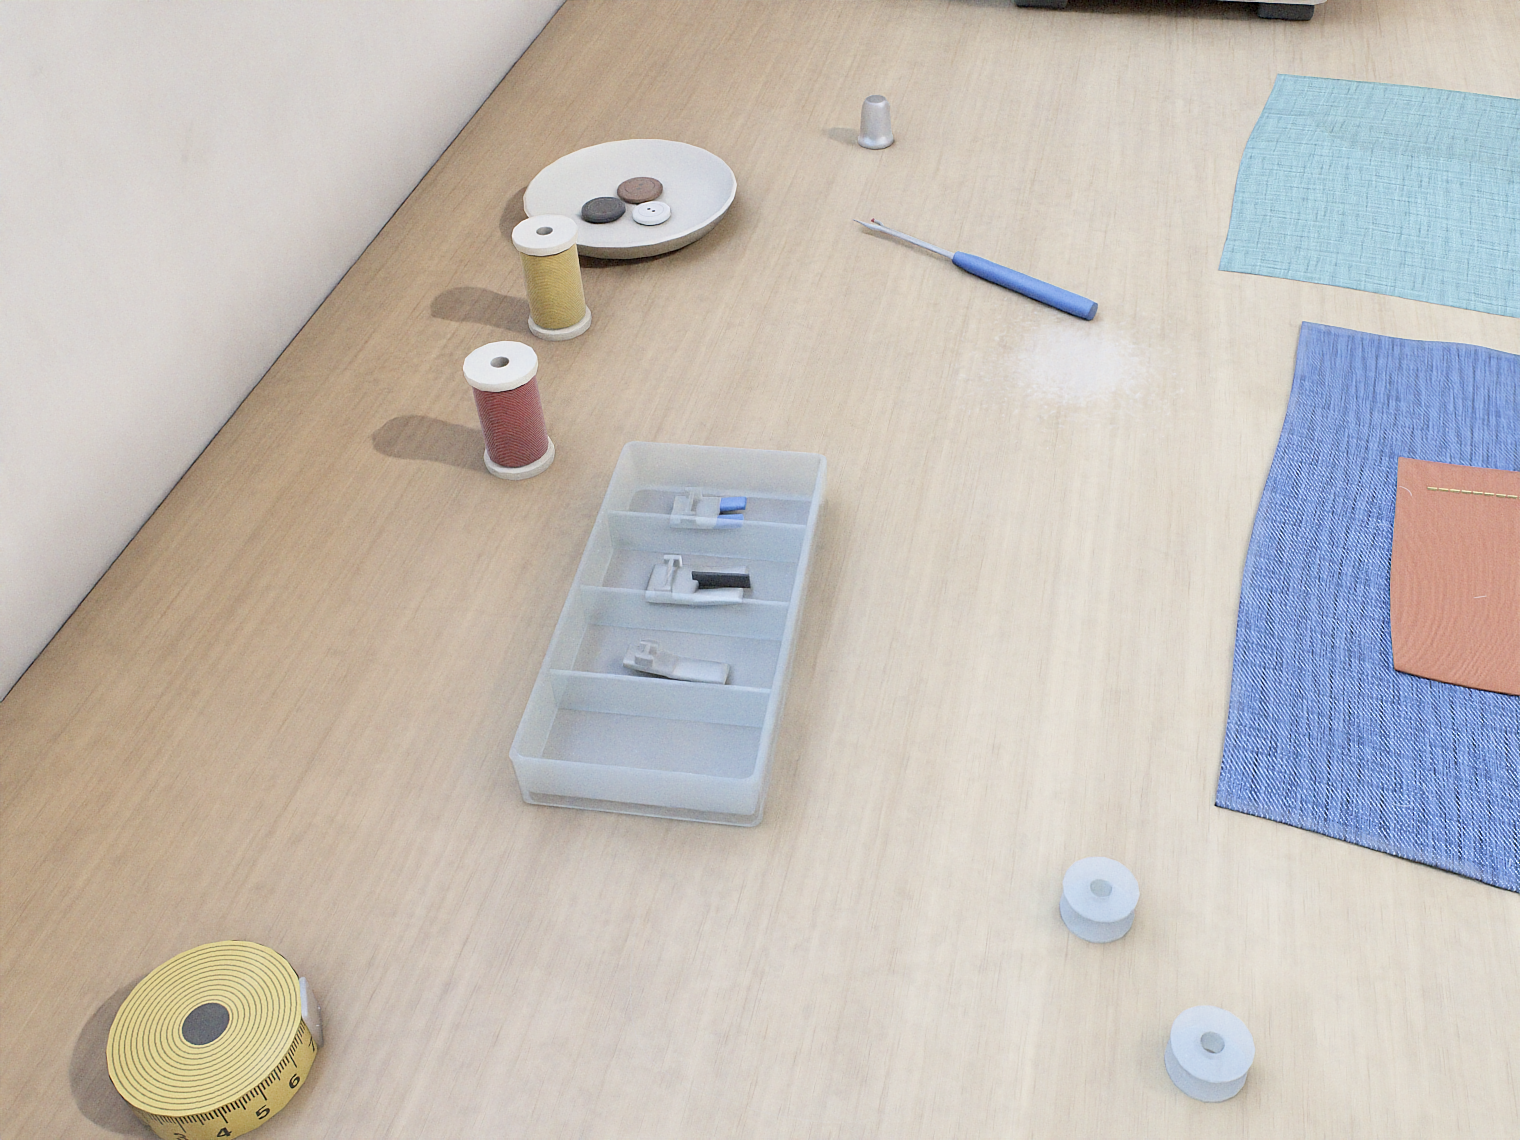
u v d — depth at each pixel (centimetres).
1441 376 56.4
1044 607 48.8
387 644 49.0
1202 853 41.4
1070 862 41.4
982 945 39.6
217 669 48.5
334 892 41.8
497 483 54.9
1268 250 63.9
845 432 56.1
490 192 71.0
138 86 51.2
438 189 71.5
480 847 42.7
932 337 60.4
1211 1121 35.8
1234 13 81.9
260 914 41.4
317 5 61.7
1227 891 40.5
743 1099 36.7
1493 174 67.7
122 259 51.5
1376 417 55.1
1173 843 41.7
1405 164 68.8
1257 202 66.9
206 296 56.7
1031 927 39.9
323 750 45.7
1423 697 45.0
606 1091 37.1
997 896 40.7
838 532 52.0
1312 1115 35.7
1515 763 43.1
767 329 61.4
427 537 52.8
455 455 56.2
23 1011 39.5
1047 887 40.8
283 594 51.0
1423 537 50.0
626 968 39.6
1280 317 60.3
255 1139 36.6
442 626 49.5
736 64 80.1
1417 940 39.1
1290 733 44.2
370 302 64.4
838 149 72.5
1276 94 74.5
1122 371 58.1
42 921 41.6
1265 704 45.1
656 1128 36.3
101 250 50.4
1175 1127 35.7
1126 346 59.3
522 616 49.6
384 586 51.0
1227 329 59.9
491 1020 38.7
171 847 43.3
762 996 38.8
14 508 47.9
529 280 60.0
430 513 53.8
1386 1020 37.5
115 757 45.9
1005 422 56.1
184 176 54.4
